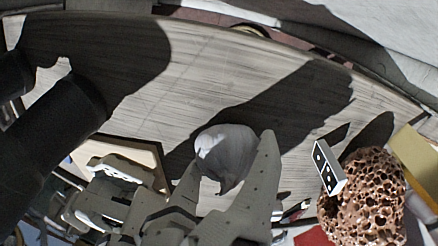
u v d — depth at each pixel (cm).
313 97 10.7
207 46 10.0
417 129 10.4
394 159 7.1
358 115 10.8
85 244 71.9
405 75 13.4
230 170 9.1
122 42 10.5
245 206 6.0
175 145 14.5
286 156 13.9
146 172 15.0
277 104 11.3
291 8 29.8
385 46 17.4
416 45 7.8
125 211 12.4
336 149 13.0
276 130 12.5
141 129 14.1
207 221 5.4
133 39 10.3
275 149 8.1
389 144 11.4
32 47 11.5
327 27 35.0
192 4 83.6
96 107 11.9
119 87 12.2
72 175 23.8
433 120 9.1
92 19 9.8
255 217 5.3
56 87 10.0
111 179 15.0
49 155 7.3
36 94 14.6
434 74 8.2
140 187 13.1
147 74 11.4
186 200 9.5
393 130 11.0
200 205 20.6
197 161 11.0
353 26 18.8
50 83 13.3
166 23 9.6
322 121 11.6
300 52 9.5
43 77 13.1
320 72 9.7
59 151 8.2
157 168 15.0
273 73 10.3
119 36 10.3
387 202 5.5
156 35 10.0
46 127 7.6
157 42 10.2
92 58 11.3
